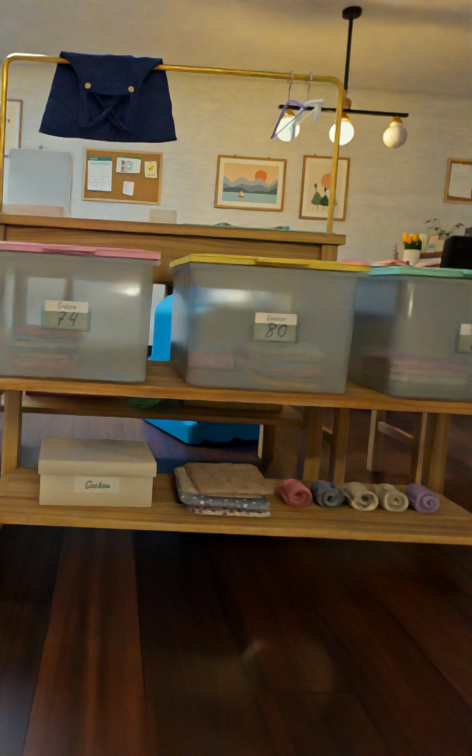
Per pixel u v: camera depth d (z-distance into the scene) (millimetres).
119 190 4885
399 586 1141
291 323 1051
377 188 4952
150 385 1054
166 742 716
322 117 4893
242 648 913
